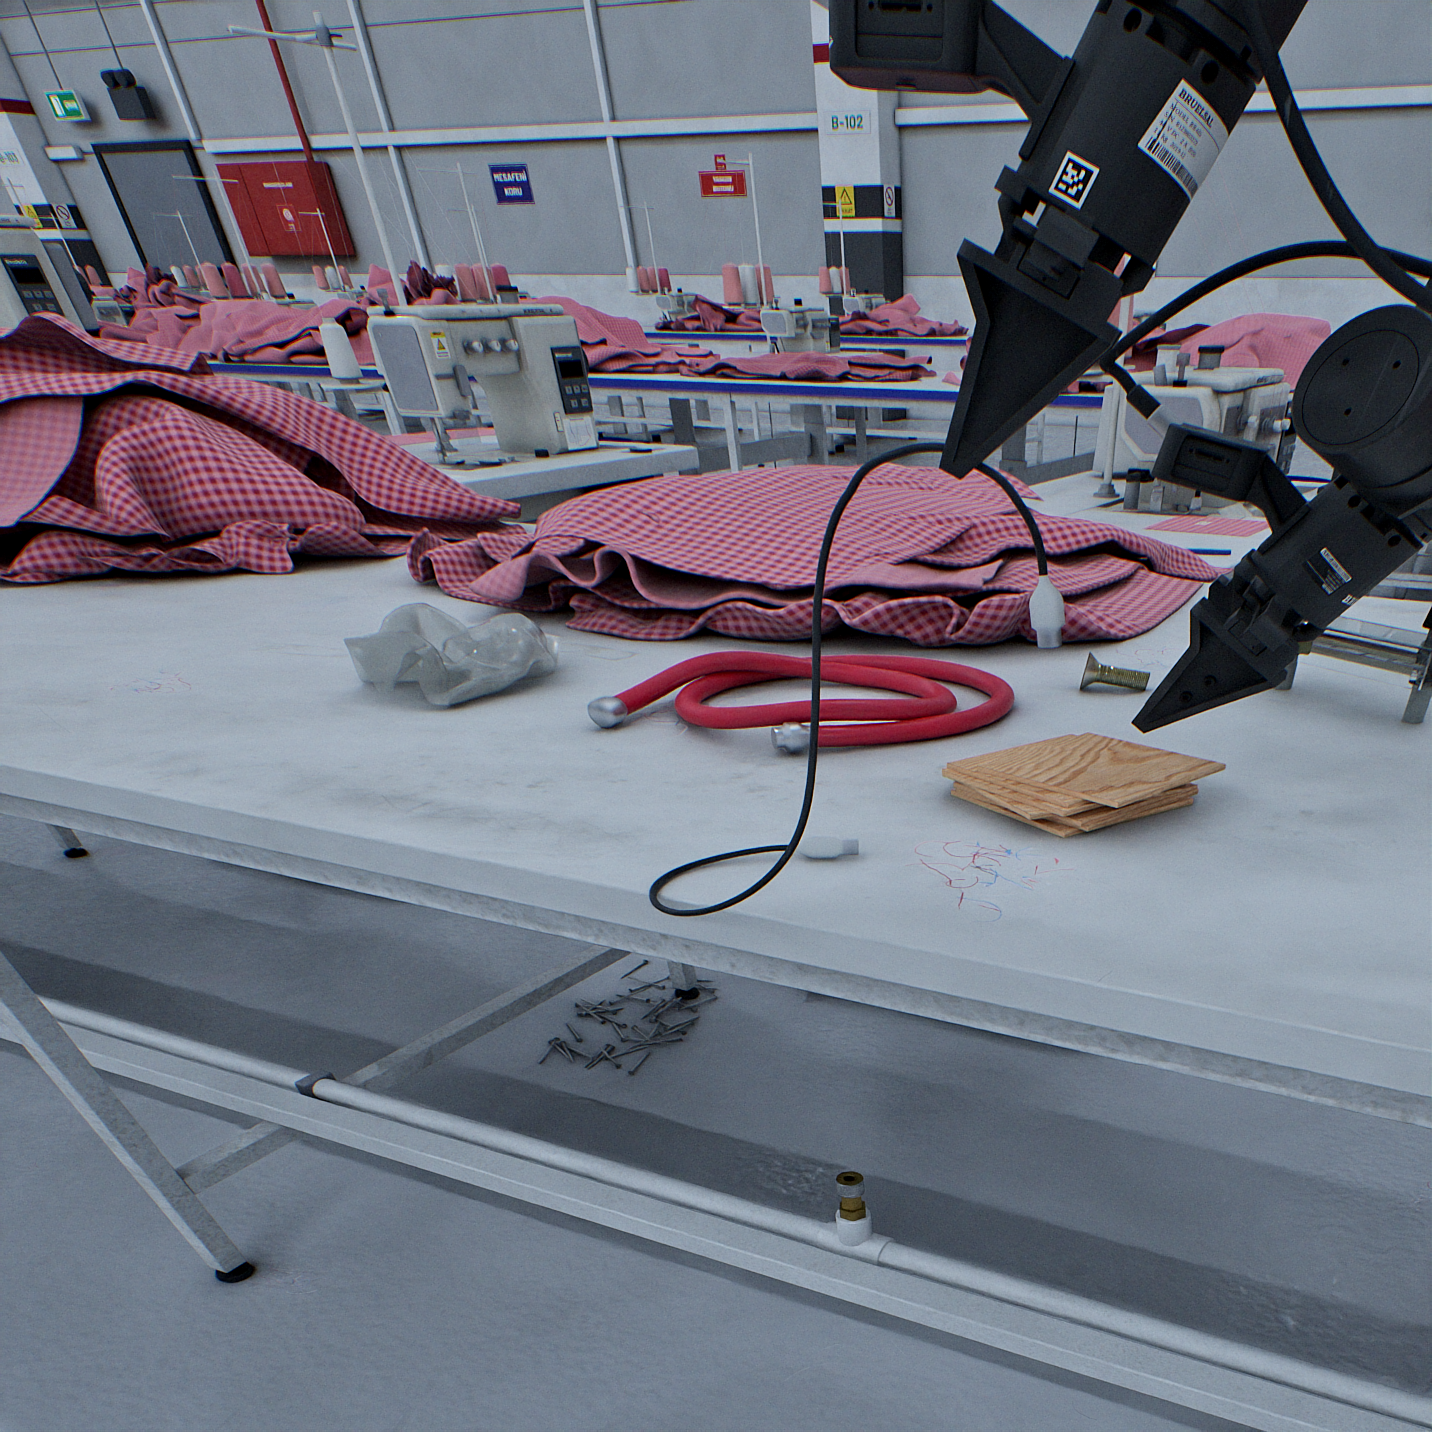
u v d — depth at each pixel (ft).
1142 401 1.813
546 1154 4.300
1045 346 1.442
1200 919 1.898
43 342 4.376
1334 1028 1.625
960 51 1.232
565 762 2.495
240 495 3.956
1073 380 1.513
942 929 1.866
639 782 2.399
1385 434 1.591
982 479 4.456
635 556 3.178
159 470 3.934
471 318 6.878
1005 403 1.501
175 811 2.352
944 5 1.205
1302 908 1.932
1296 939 1.842
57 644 3.272
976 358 1.441
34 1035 3.663
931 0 1.207
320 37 6.232
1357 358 1.591
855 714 2.511
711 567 3.203
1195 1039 1.728
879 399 12.298
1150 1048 1.835
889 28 1.226
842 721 2.729
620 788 2.371
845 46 1.236
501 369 7.163
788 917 1.899
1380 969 1.763
